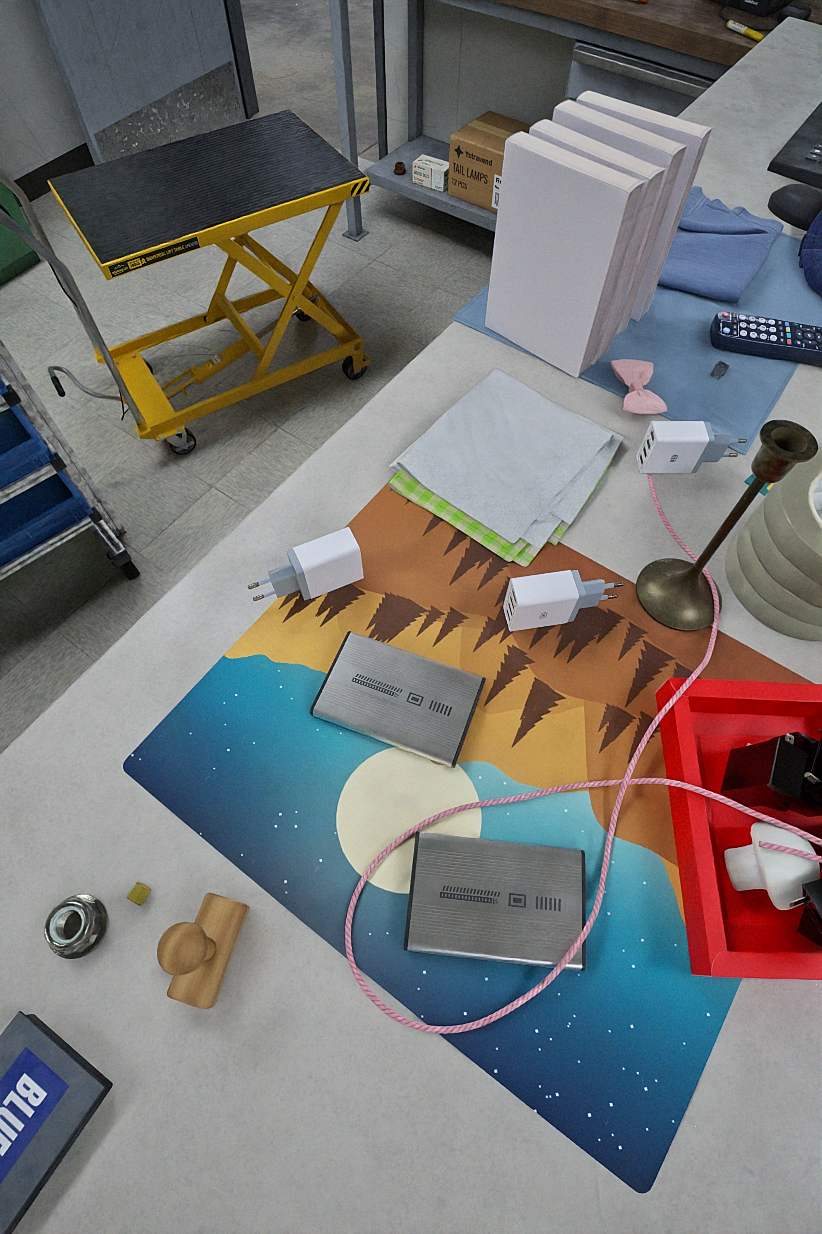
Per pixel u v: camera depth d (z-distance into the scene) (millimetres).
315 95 3136
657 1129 363
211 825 446
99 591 1726
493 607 532
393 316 2288
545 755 472
